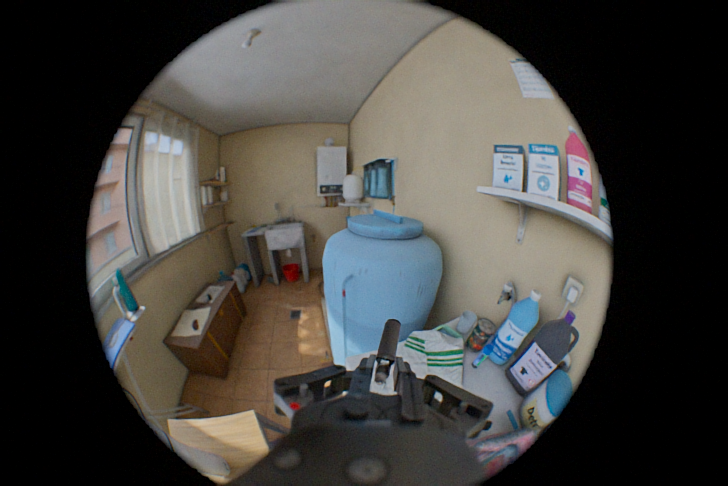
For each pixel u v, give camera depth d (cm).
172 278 86.1
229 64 33.1
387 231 53.9
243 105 97.0
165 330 62.9
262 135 168.5
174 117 44.1
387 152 111.9
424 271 49.7
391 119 93.7
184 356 62.5
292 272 225.4
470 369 30.1
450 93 39.9
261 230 192.8
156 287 64.0
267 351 117.9
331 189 201.5
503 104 20.8
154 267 64.2
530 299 22.4
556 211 14.2
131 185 30.6
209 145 128.2
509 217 36.6
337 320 67.3
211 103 68.8
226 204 192.3
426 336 44.4
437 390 7.0
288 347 125.6
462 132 45.2
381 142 117.3
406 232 54.1
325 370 9.4
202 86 39.6
